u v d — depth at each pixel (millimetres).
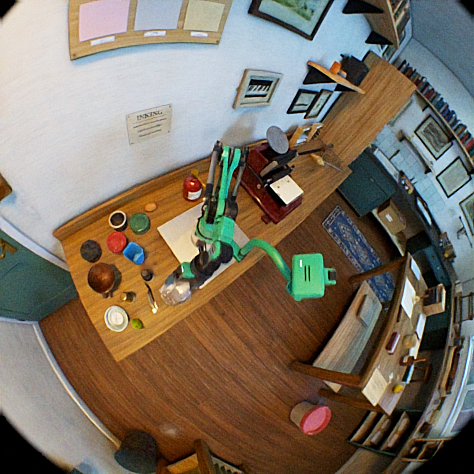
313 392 1170
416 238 2147
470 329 764
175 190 874
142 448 415
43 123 257
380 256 2364
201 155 925
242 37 450
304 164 1325
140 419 704
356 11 393
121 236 645
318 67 720
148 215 768
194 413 879
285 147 844
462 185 1290
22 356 353
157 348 1102
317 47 661
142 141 593
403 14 279
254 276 1650
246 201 971
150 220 760
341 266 2017
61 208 500
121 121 463
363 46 802
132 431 584
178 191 876
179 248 724
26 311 586
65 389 529
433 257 1664
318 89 1064
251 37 466
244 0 307
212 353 1207
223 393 1040
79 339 887
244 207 948
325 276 349
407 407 767
